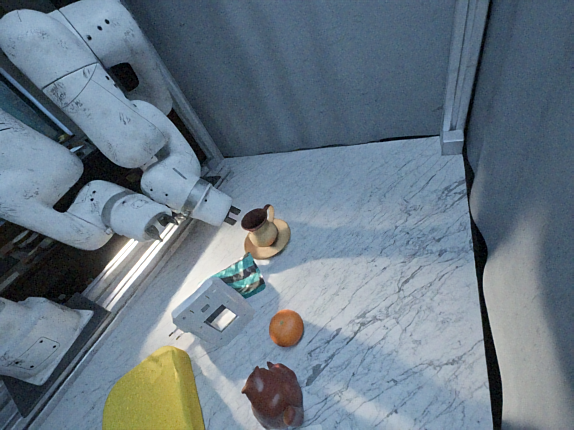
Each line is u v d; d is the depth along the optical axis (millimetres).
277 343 326
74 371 432
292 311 345
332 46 485
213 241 572
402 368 277
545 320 168
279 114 664
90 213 366
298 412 248
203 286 309
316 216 504
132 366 412
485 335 919
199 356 380
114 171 1975
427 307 311
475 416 232
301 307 375
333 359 309
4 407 431
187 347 399
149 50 406
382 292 346
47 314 418
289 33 504
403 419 248
